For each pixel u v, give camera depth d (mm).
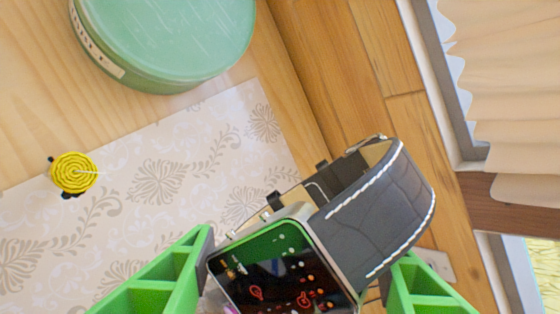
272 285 105
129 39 354
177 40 379
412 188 107
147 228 435
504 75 312
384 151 139
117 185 419
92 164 226
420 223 104
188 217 462
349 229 97
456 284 519
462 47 324
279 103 544
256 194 515
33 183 376
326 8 464
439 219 486
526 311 478
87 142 407
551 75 282
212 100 484
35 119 381
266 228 98
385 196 101
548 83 282
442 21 397
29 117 379
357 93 492
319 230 96
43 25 388
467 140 425
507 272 468
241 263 107
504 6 299
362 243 98
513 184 355
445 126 424
